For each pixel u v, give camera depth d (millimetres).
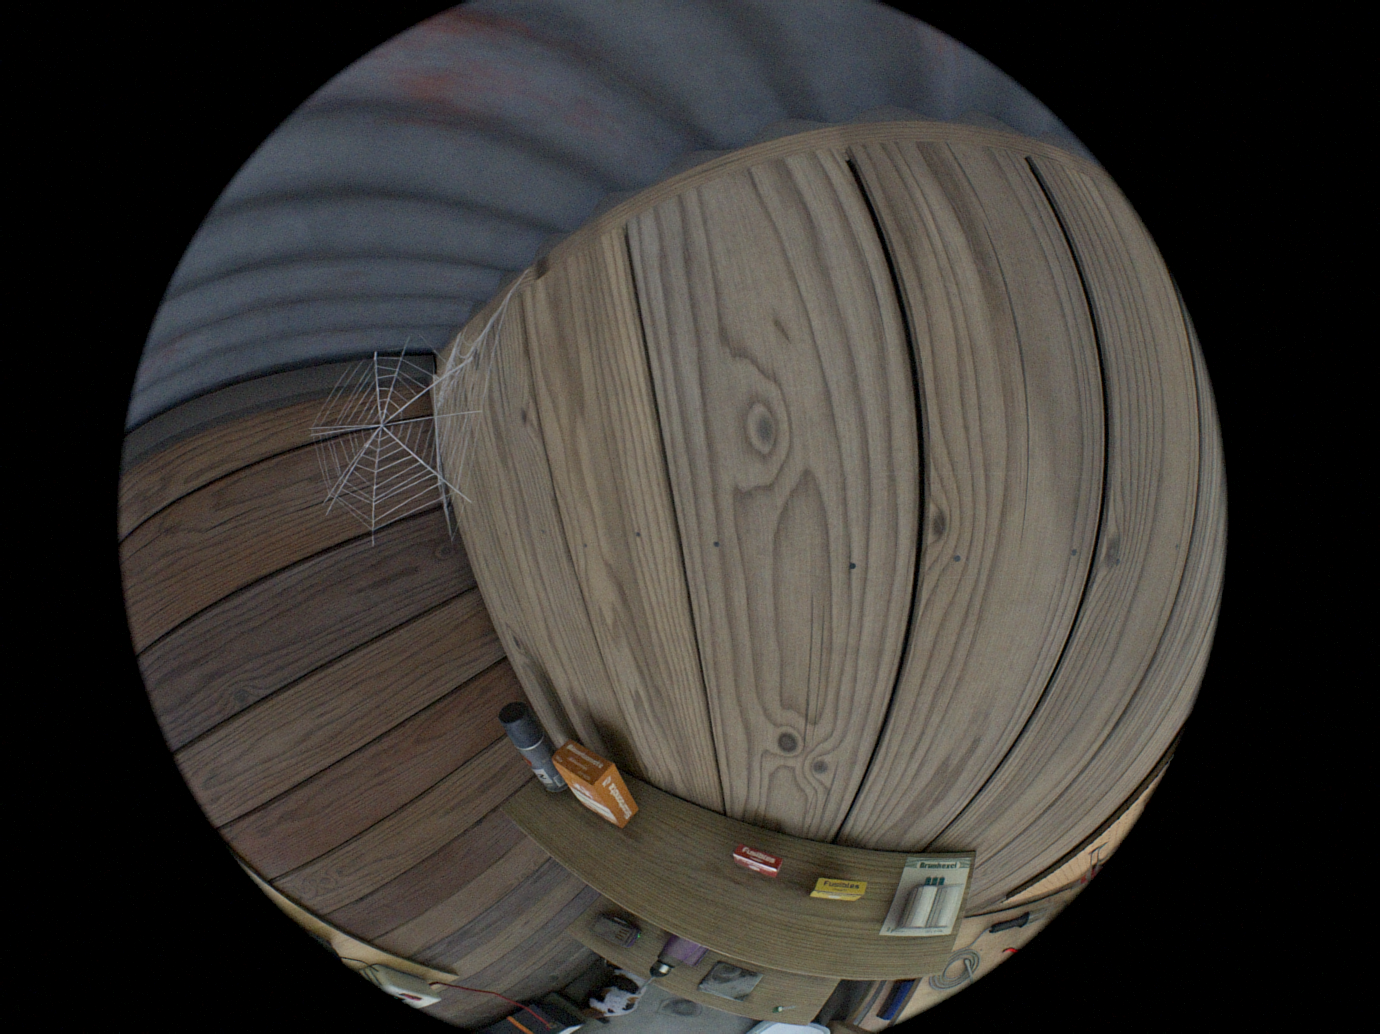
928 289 113
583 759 358
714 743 319
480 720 491
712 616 253
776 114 101
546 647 435
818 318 151
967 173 62
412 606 416
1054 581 108
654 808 385
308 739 212
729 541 225
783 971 215
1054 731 104
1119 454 63
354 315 208
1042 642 116
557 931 458
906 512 157
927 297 115
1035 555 115
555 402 276
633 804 376
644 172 157
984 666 144
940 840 178
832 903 178
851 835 248
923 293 115
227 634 135
